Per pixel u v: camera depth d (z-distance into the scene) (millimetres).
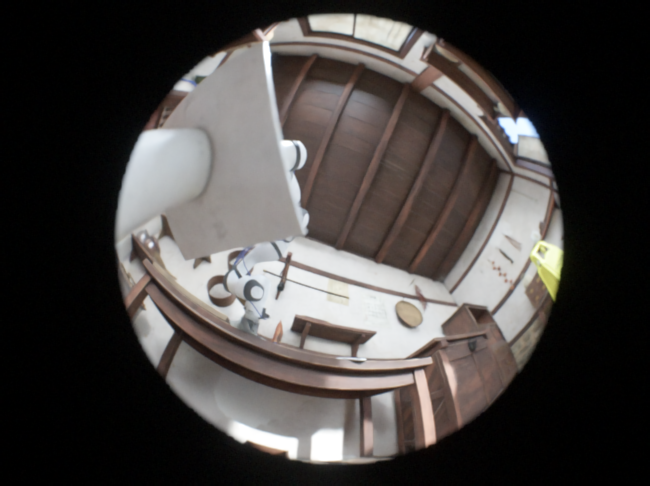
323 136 1482
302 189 1862
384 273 2075
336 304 1314
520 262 998
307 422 384
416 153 1602
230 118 127
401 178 1766
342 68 1087
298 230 202
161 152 59
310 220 2048
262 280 578
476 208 1789
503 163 1235
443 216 1866
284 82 1167
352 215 1903
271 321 929
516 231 1155
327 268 1723
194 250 225
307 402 512
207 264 1031
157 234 839
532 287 584
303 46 717
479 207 1752
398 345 1084
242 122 133
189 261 928
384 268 2196
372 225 2064
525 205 975
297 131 1525
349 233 2124
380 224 2055
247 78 98
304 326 896
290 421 360
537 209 725
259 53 74
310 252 1866
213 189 173
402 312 1418
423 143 1529
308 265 1619
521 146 691
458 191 1679
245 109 124
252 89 110
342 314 1236
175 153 81
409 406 445
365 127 1499
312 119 1458
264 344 328
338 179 1803
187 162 106
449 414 205
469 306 1186
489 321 1158
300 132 1532
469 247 2127
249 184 173
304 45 689
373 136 1547
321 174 1777
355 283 1647
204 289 835
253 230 203
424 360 418
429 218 1989
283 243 678
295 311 1092
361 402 519
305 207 1922
